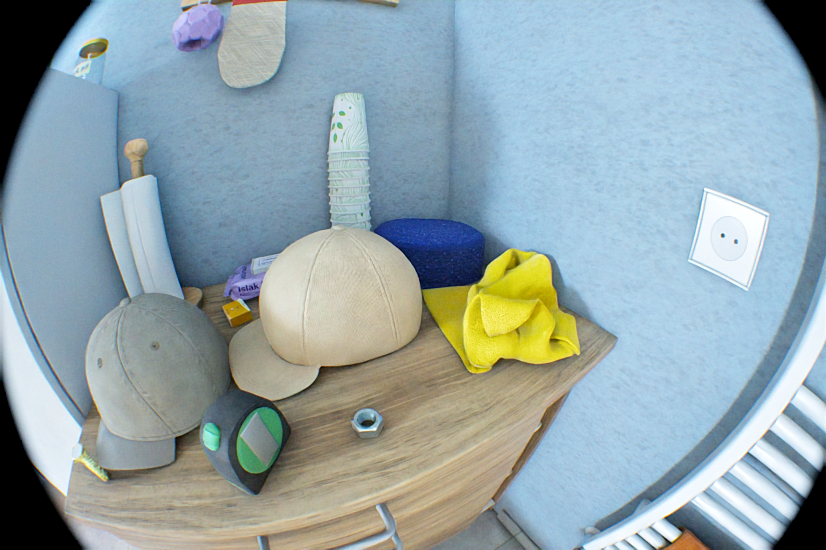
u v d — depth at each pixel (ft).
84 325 0.459
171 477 0.347
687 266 0.715
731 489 0.287
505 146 1.457
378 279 0.864
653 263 0.856
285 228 1.560
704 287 0.654
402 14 1.252
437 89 1.661
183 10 0.492
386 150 1.695
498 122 1.446
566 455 1.397
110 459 0.229
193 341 0.575
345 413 0.705
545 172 1.264
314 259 0.785
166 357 0.460
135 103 0.641
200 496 0.345
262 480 0.440
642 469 0.881
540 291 1.166
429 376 0.871
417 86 1.583
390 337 0.930
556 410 1.389
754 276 0.442
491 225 1.738
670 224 0.754
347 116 1.241
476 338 0.916
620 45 0.639
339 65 1.271
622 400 1.042
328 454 0.570
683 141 0.600
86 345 0.448
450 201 2.091
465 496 1.052
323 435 0.623
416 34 1.378
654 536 0.538
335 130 1.275
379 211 1.860
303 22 1.003
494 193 1.644
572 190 1.150
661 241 0.806
